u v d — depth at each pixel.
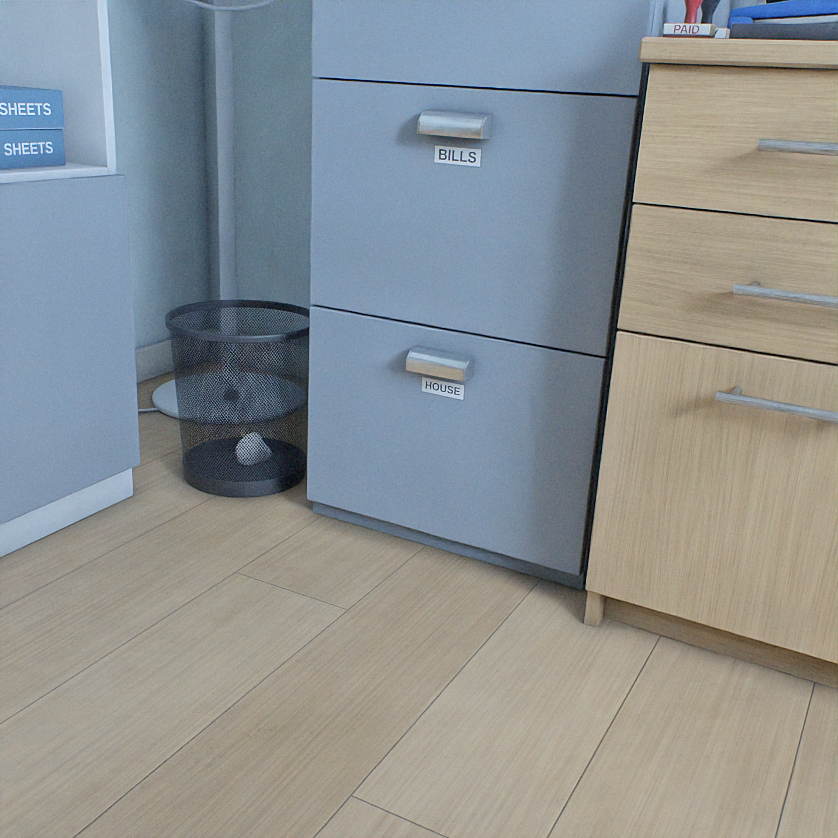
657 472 1.194
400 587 1.392
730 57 1.018
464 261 1.334
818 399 1.082
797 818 0.996
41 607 1.297
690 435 1.162
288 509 1.618
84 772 1.005
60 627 1.254
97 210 1.419
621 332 1.169
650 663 1.243
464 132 1.252
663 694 1.182
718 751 1.088
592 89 1.191
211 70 2.210
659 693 1.184
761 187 1.051
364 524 1.566
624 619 1.327
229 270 2.022
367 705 1.131
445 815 0.971
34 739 1.049
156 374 2.255
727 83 1.040
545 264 1.280
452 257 1.341
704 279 1.105
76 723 1.077
